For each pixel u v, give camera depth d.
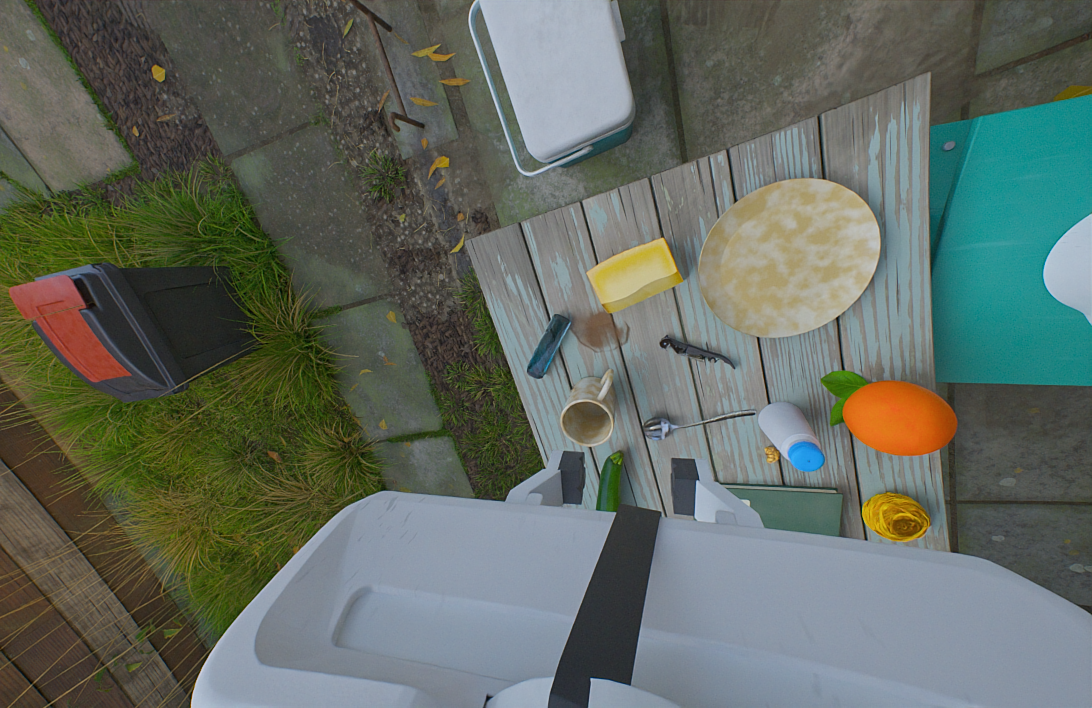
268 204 1.481
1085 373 0.540
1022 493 1.237
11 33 1.475
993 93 0.959
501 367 1.489
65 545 2.002
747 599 0.097
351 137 1.325
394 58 1.208
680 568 0.106
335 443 1.755
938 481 0.591
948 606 0.094
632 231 0.566
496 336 1.439
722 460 0.657
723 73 1.043
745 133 1.075
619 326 0.618
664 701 0.069
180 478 2.133
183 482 2.155
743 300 0.560
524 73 0.850
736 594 0.099
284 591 0.105
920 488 0.600
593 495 0.741
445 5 1.135
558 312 0.633
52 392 1.920
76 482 2.057
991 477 1.240
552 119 0.867
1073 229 0.492
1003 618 0.092
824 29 0.977
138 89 1.443
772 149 0.497
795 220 0.514
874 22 0.957
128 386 1.293
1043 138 0.474
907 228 0.495
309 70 1.282
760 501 0.646
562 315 0.634
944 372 0.571
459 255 1.381
